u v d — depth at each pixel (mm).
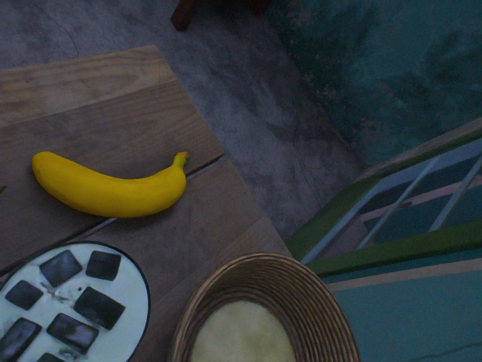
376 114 1832
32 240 319
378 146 1893
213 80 1615
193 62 1586
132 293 263
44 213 331
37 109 361
